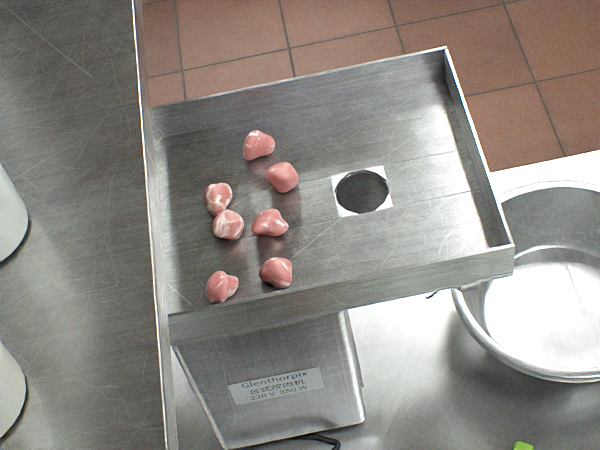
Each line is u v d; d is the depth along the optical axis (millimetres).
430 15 2751
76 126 679
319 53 2722
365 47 2712
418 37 2708
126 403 552
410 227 979
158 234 643
